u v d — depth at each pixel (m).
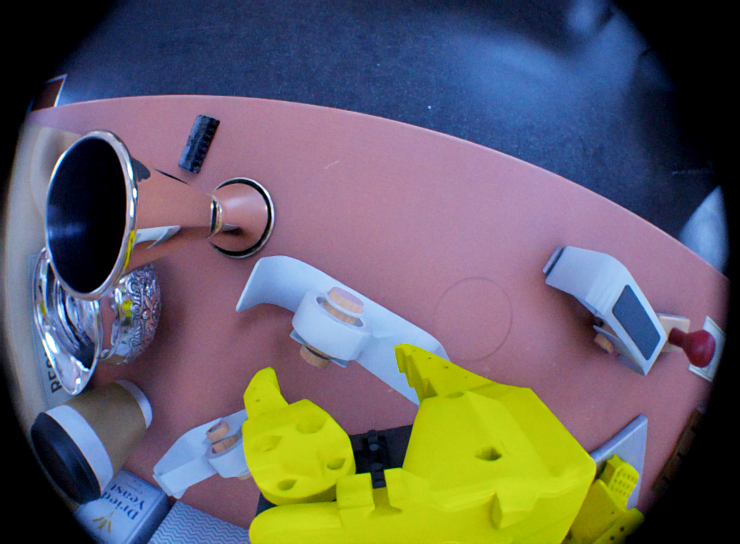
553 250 0.184
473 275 0.188
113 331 0.146
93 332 0.184
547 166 1.068
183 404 0.210
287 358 0.200
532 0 0.951
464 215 0.184
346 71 1.057
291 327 0.197
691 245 1.056
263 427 0.064
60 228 0.073
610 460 0.187
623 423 0.199
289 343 0.199
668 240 0.176
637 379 0.193
